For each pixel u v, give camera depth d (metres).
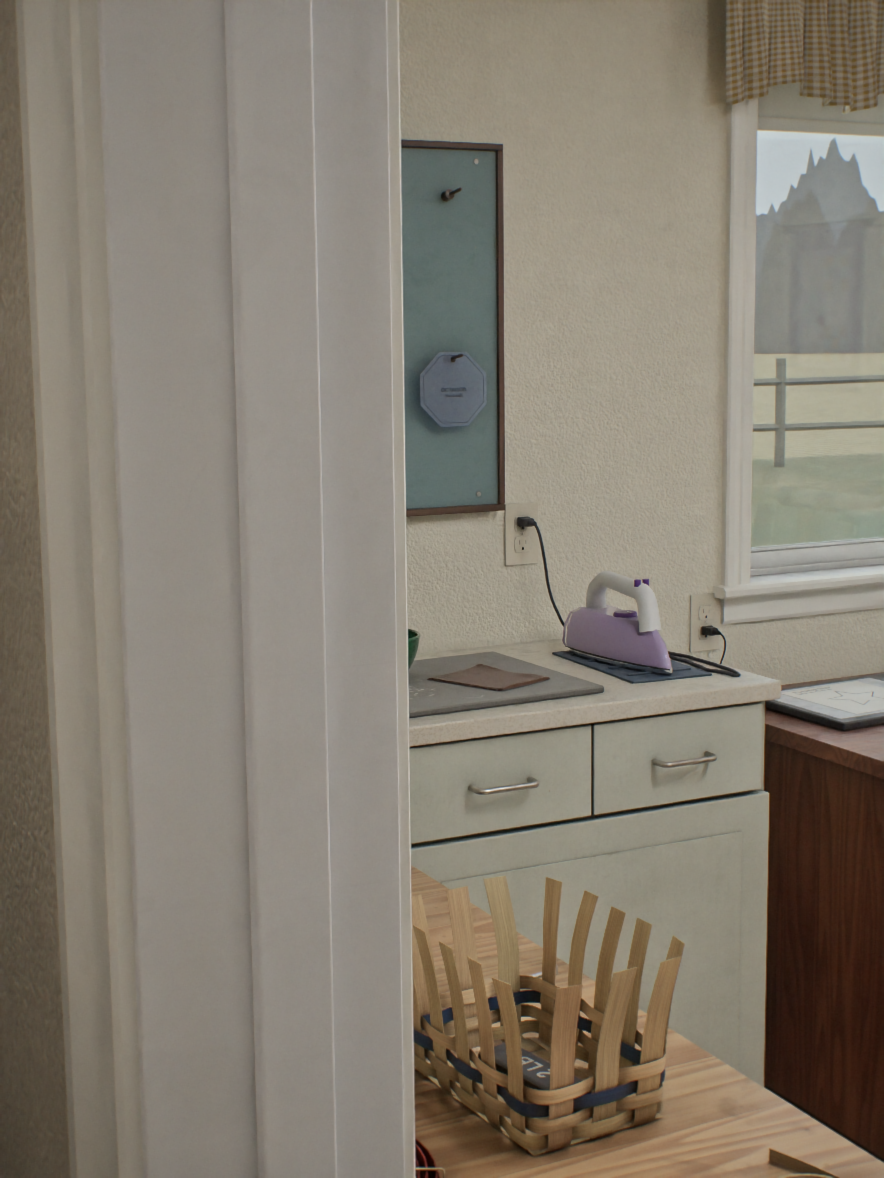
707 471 3.296
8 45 0.783
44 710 0.822
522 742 2.578
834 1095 3.023
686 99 3.166
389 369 0.719
